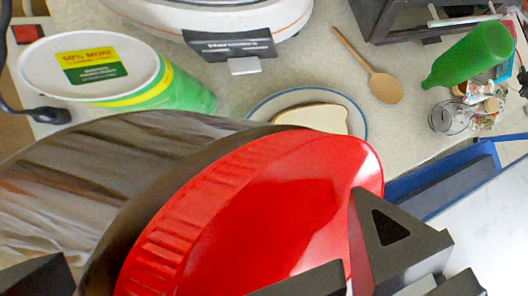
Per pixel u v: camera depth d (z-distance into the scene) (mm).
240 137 90
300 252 89
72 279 61
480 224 629
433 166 1251
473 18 452
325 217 99
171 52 332
